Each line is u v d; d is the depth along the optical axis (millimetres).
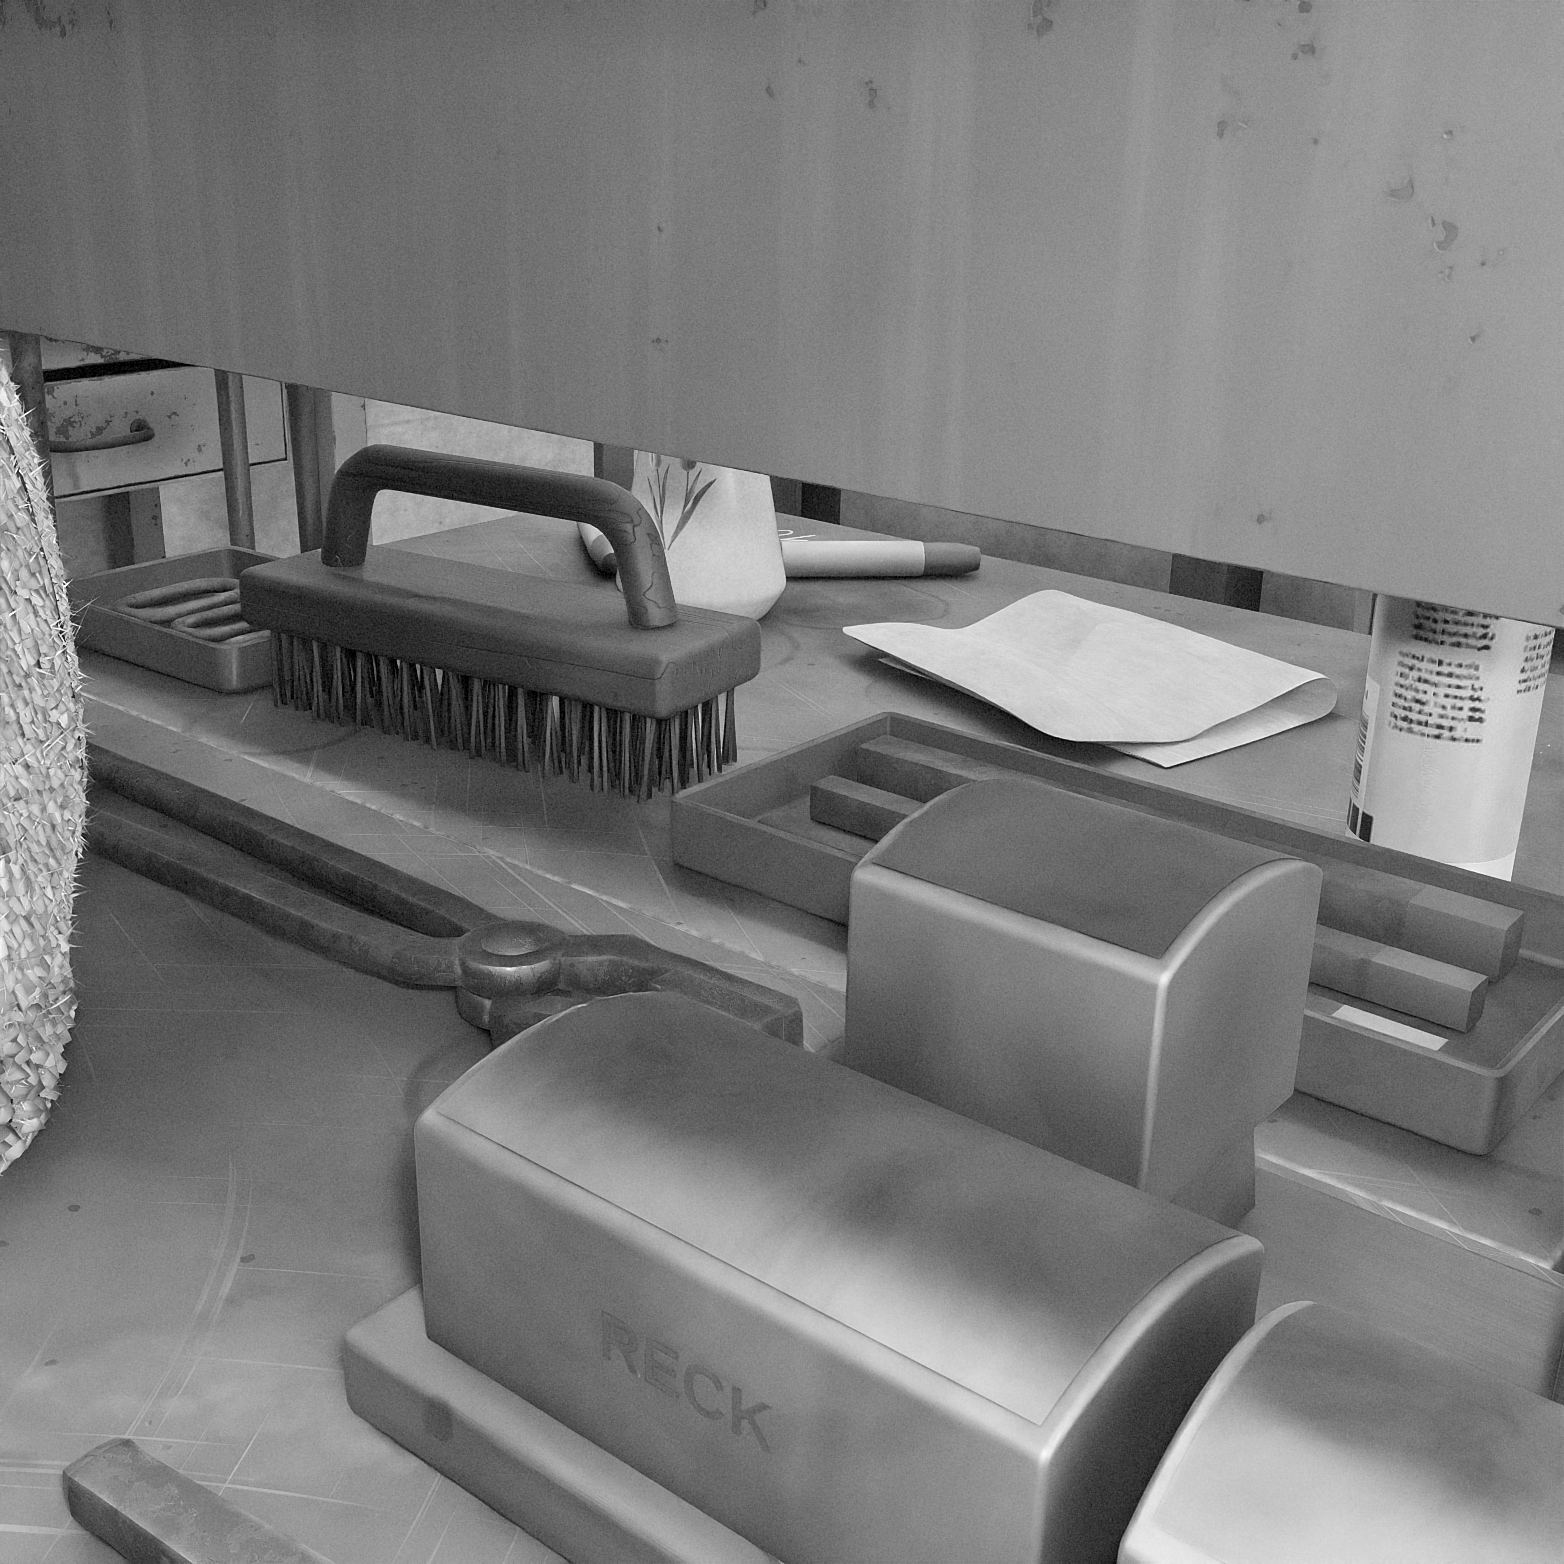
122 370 1980
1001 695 680
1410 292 353
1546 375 341
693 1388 267
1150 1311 244
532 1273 285
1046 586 879
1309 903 327
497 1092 296
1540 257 336
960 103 403
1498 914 497
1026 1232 259
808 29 423
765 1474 262
